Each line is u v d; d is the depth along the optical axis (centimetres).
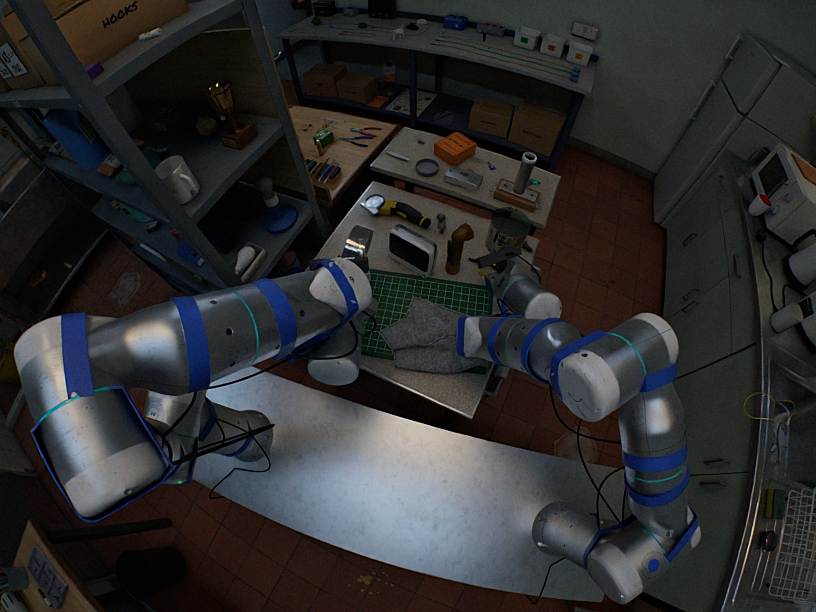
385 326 102.5
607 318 182.4
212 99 60.8
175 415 53.1
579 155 246.7
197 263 99.6
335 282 48.6
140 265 206.8
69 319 22.1
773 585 49.2
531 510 79.9
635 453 40.8
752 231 106.1
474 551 75.8
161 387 28.7
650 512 40.5
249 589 123.1
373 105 251.2
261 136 76.5
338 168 120.5
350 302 49.4
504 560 74.3
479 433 157.5
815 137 94.1
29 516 103.1
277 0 281.0
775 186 98.1
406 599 123.3
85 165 77.0
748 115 113.9
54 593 51.7
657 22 134.9
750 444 74.6
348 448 88.7
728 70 126.6
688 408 117.0
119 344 25.2
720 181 135.2
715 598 55.5
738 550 57.1
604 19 151.8
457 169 119.8
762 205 102.5
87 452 18.9
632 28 147.2
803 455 71.4
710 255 137.3
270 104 77.1
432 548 76.6
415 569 74.1
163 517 136.2
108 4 32.9
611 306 185.7
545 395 164.5
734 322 105.3
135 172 47.5
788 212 92.9
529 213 114.2
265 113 80.9
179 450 45.3
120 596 102.0
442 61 235.2
